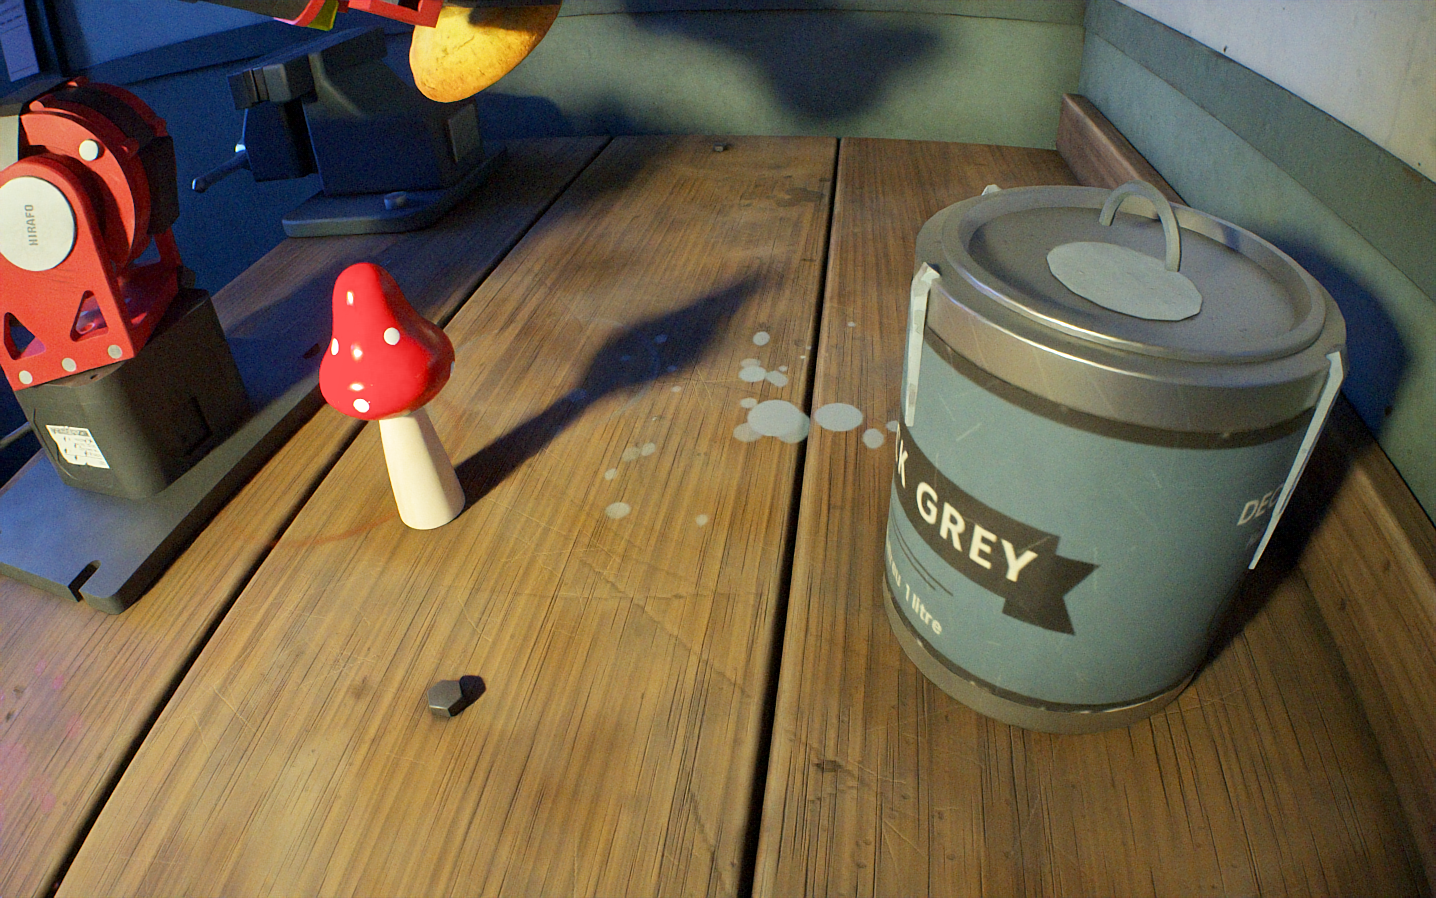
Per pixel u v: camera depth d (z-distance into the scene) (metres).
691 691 0.236
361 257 0.497
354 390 0.242
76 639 0.243
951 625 0.215
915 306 0.184
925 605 0.222
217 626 0.256
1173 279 0.182
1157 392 0.149
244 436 0.325
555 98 0.698
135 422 0.277
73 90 0.236
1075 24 0.604
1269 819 0.191
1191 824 0.193
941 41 0.633
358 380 0.241
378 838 0.195
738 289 0.438
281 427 0.335
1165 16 0.434
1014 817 0.200
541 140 0.688
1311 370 0.149
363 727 0.223
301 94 0.493
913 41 0.637
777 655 0.253
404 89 0.567
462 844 0.196
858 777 0.211
